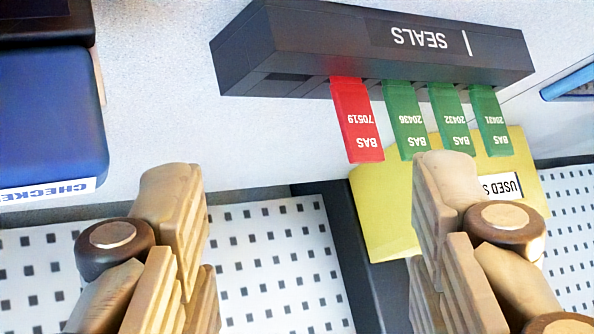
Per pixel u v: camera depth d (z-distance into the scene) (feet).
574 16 1.251
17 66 0.664
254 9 0.907
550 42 1.358
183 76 1.098
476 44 1.148
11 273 1.718
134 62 1.008
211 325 0.533
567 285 2.714
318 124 1.523
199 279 0.537
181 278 0.456
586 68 1.560
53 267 1.773
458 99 1.177
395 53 1.013
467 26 1.150
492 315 0.346
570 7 1.204
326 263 2.189
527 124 2.013
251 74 0.930
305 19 0.925
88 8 0.700
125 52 0.971
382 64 1.011
